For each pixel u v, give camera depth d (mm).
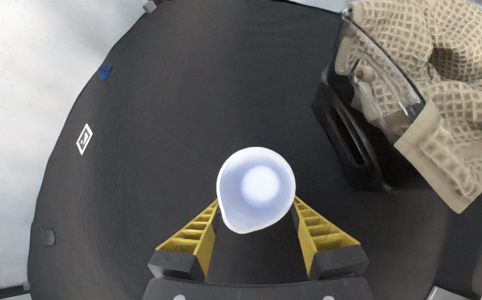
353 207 175
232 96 267
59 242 282
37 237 325
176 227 223
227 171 148
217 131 254
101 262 233
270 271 176
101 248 243
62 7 249
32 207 360
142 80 346
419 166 60
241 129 245
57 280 248
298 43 270
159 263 73
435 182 51
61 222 298
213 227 116
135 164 276
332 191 189
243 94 263
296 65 256
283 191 176
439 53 80
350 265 57
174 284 58
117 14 418
